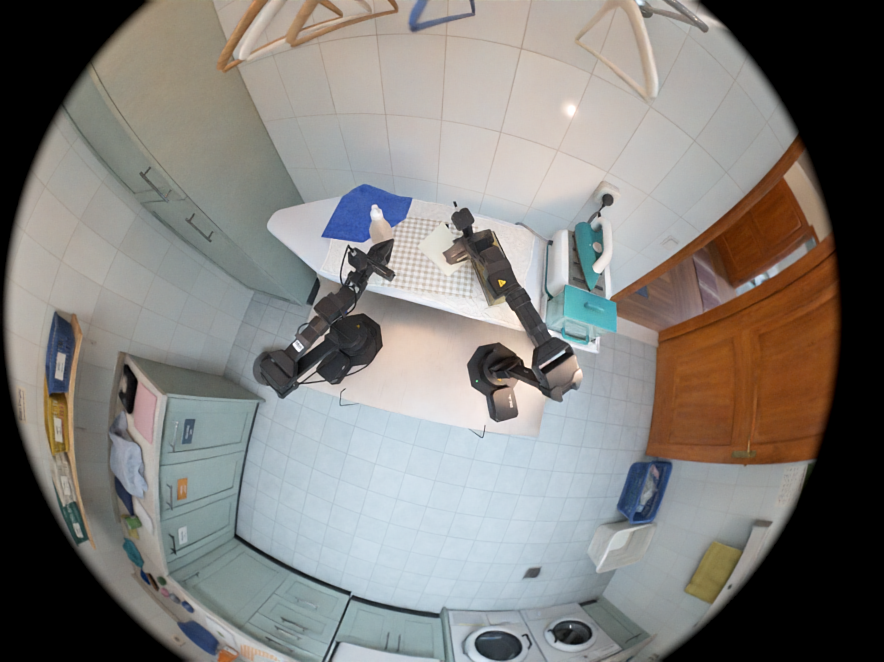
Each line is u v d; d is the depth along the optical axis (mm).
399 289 786
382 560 1156
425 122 678
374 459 1406
